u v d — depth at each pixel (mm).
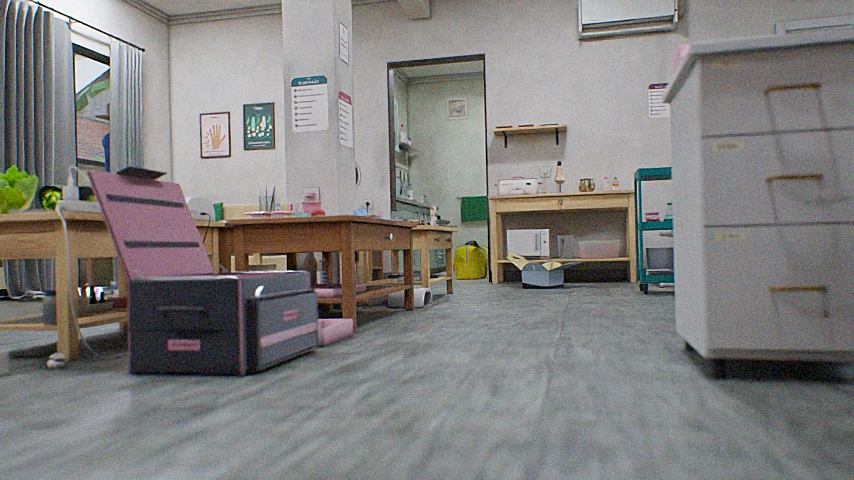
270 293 1878
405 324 2817
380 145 6432
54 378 1768
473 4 6230
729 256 1514
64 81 5457
